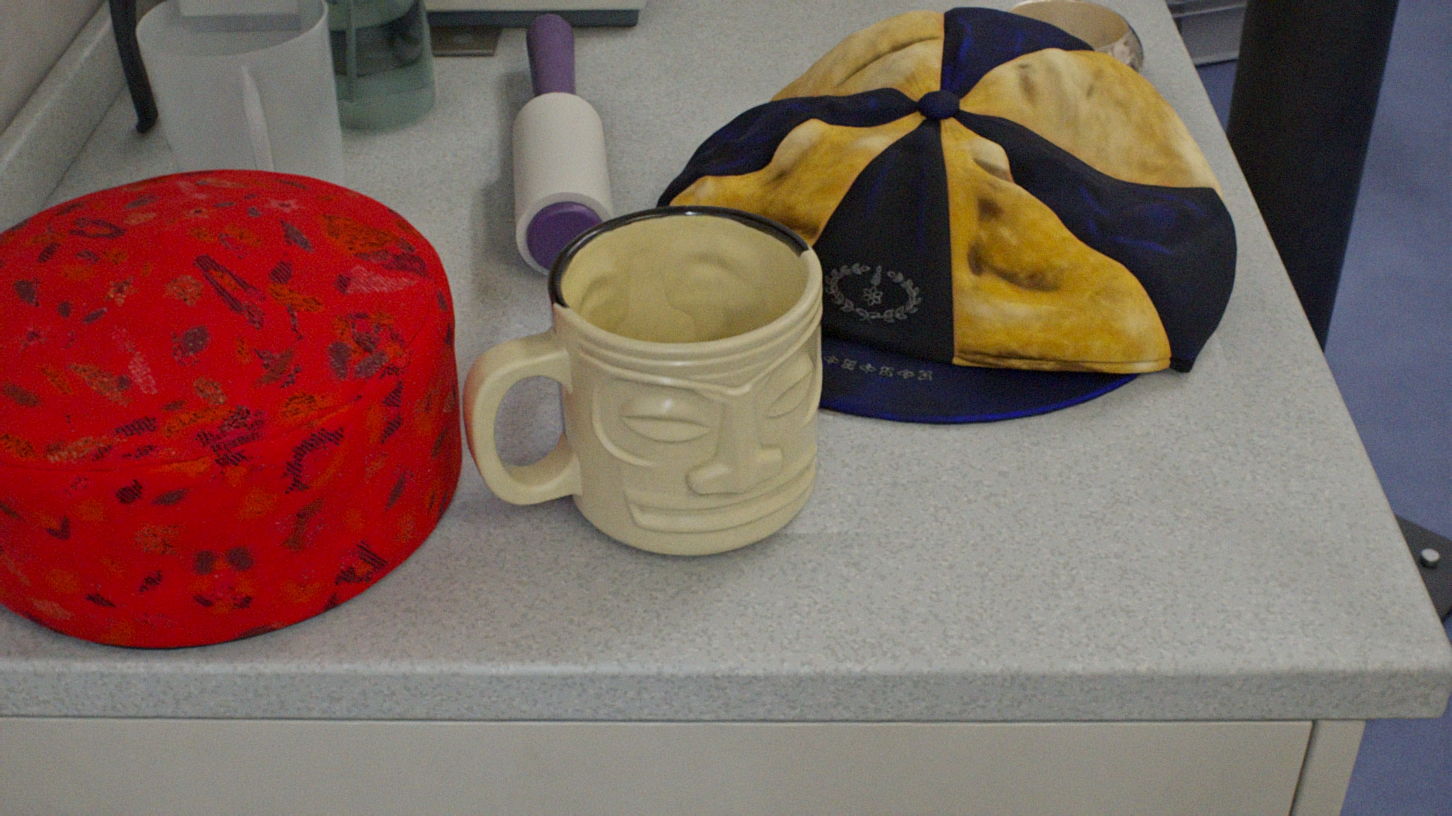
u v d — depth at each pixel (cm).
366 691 60.2
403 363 59.5
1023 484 66.8
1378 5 137.2
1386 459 195.8
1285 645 59.4
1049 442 68.9
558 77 89.2
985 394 70.5
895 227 72.8
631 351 58.0
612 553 64.0
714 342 57.9
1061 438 69.1
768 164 77.3
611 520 63.2
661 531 62.5
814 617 61.1
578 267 63.5
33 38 88.2
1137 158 77.4
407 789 63.3
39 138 85.2
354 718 61.1
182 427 55.5
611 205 79.2
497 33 100.4
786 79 95.7
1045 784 62.4
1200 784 62.3
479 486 67.4
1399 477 193.2
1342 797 62.8
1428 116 263.4
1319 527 64.4
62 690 60.5
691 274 66.5
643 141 90.1
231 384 56.7
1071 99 76.1
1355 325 217.8
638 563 63.6
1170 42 98.7
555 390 72.4
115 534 56.1
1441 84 272.1
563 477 63.5
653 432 59.9
